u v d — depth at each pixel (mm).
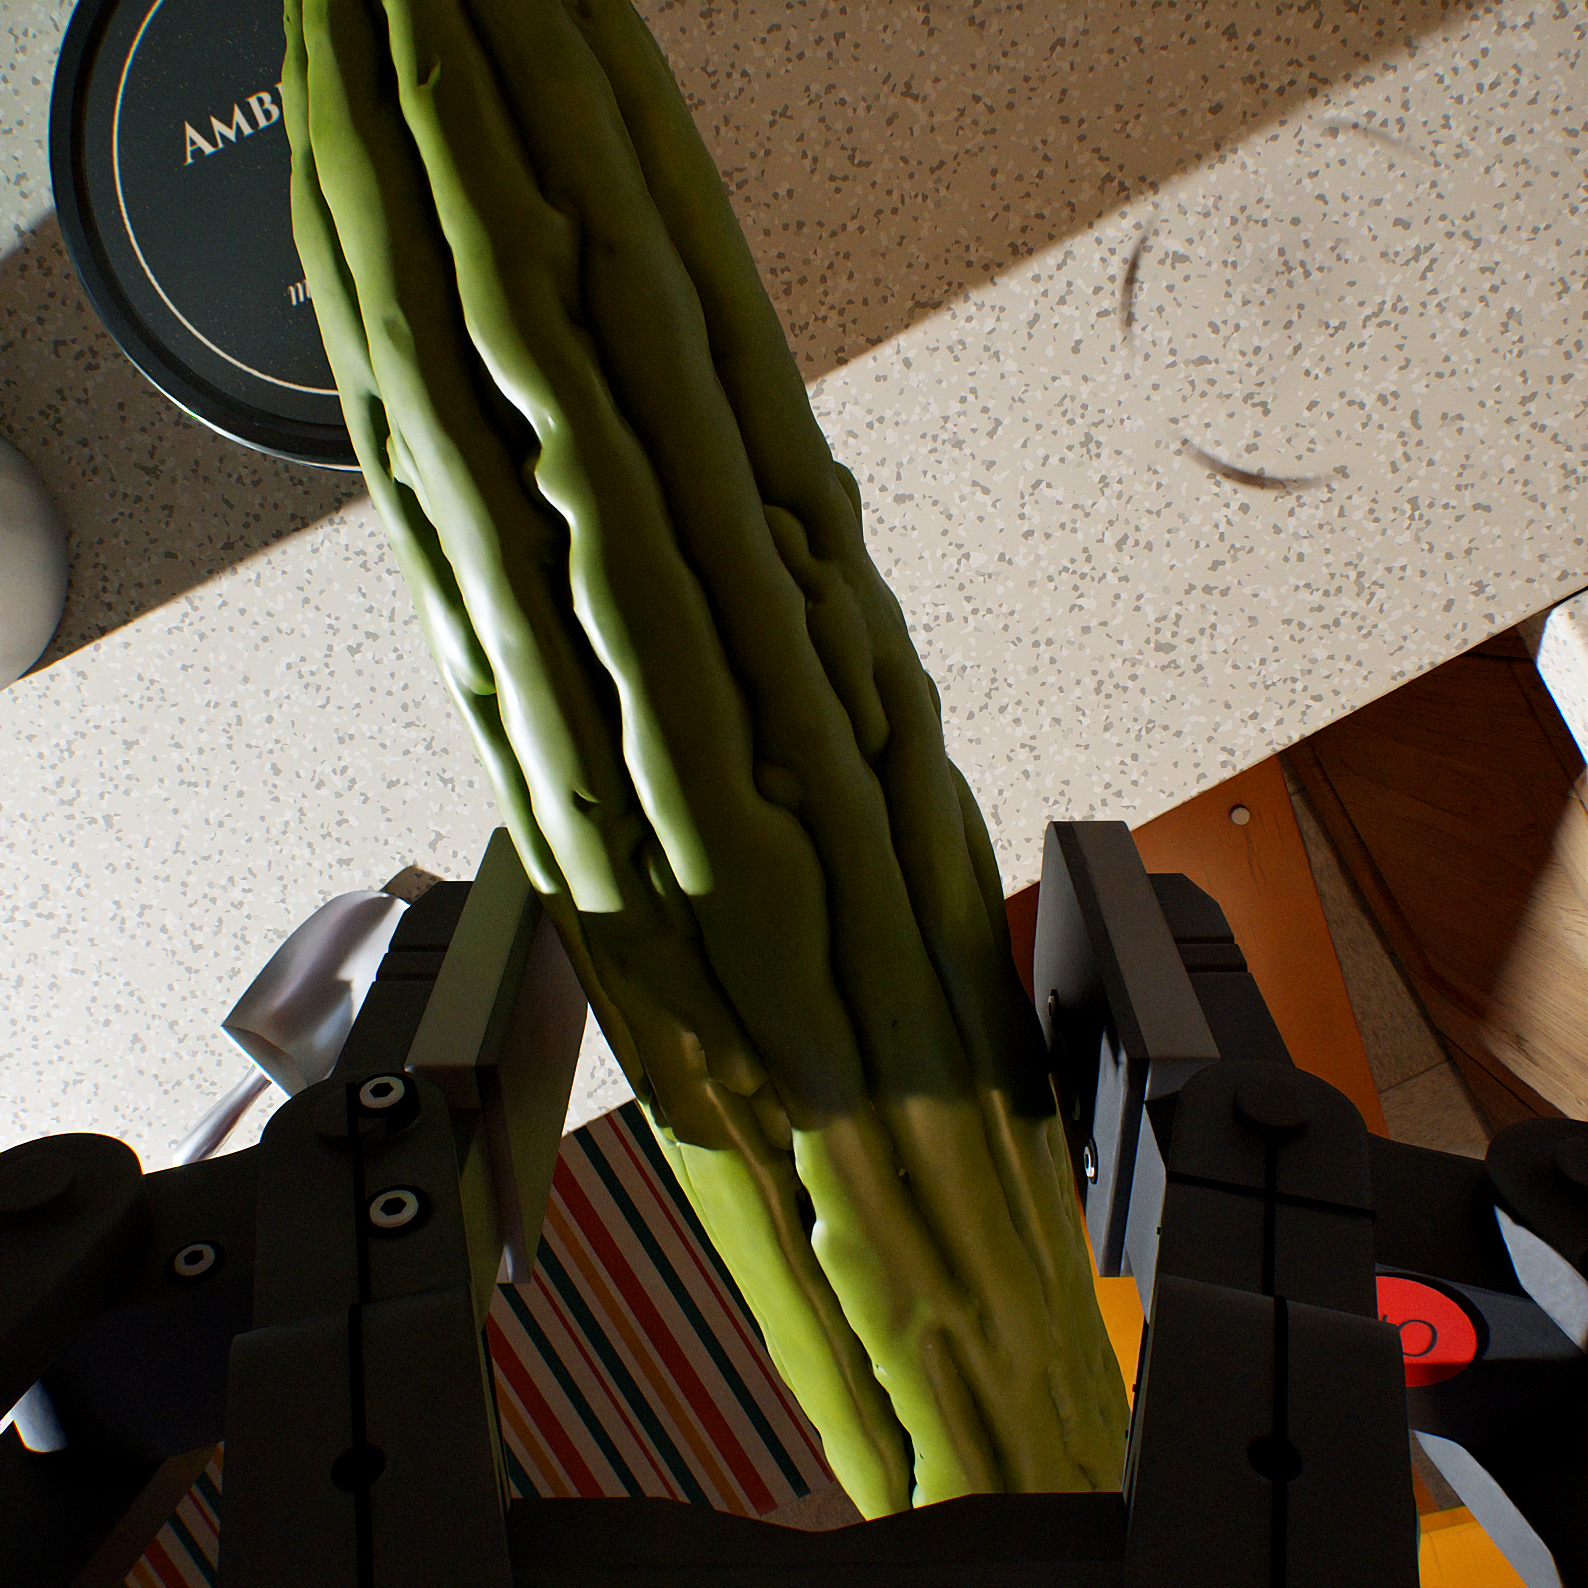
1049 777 452
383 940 479
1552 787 641
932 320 434
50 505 459
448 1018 105
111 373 459
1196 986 114
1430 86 413
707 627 98
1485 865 822
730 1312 1471
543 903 116
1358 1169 89
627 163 94
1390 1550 61
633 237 94
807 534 104
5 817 485
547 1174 118
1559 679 456
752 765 102
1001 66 422
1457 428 426
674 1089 113
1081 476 438
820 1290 123
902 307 435
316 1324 73
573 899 113
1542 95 410
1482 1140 1381
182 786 478
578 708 100
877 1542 69
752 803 101
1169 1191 87
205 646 470
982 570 444
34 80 447
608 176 93
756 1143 115
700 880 102
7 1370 79
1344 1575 60
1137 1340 763
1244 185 421
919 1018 110
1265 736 445
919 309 434
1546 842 713
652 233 95
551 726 100
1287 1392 68
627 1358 1489
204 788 478
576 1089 482
